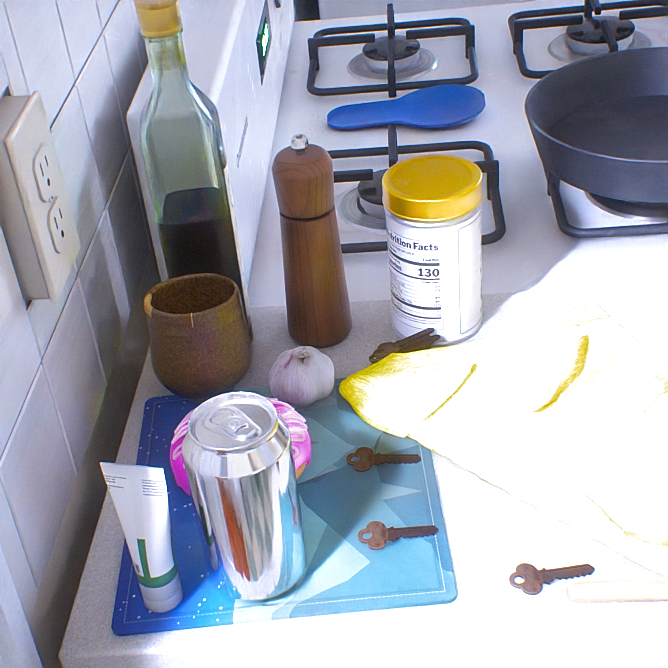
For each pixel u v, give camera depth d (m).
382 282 1.053
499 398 0.851
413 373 0.883
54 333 0.798
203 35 1.053
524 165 1.215
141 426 0.875
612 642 0.672
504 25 1.549
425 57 1.477
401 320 0.928
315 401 0.875
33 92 0.734
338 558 0.738
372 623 0.696
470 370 0.882
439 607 0.701
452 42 1.519
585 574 0.710
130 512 0.677
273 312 0.988
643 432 0.799
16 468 0.711
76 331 0.846
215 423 0.668
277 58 1.394
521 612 0.693
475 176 0.868
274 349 0.942
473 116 1.297
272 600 0.714
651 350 0.894
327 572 0.729
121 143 1.007
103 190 0.940
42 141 0.733
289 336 0.956
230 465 0.645
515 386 0.861
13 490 0.704
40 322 0.768
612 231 1.059
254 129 1.154
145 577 0.697
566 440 0.806
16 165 0.687
